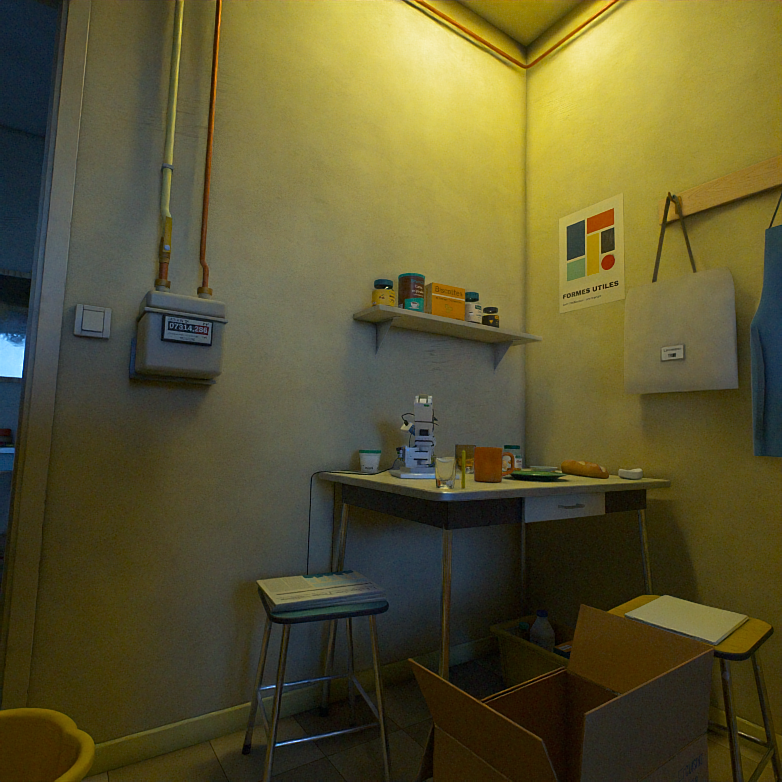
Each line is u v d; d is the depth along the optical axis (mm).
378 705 1222
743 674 1478
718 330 1538
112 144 1379
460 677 1826
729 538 1535
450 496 1118
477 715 768
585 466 1705
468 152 2148
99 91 1370
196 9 1533
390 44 1947
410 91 1989
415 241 1954
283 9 1698
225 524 1484
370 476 1484
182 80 1496
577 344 2042
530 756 695
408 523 1851
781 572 1420
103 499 1314
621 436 1853
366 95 1868
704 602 1579
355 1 1867
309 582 1340
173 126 1440
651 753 794
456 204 2089
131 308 1380
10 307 3104
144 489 1370
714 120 1664
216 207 1529
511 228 2270
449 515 1187
